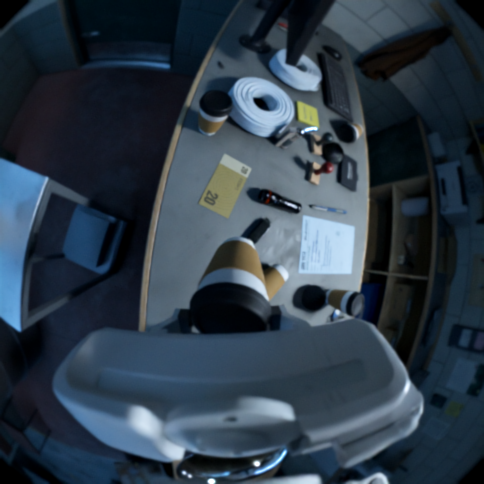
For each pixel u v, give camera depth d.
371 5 0.304
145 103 1.136
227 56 0.411
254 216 0.440
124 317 1.128
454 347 0.805
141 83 1.107
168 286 0.379
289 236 0.471
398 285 1.294
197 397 0.070
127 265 1.143
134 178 1.148
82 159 1.004
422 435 0.629
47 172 0.898
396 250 1.350
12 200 0.220
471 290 0.813
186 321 0.146
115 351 0.089
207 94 0.295
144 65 1.093
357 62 0.808
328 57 0.527
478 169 0.756
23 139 0.752
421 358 0.984
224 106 0.305
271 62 0.439
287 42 0.336
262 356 0.094
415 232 1.489
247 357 0.094
